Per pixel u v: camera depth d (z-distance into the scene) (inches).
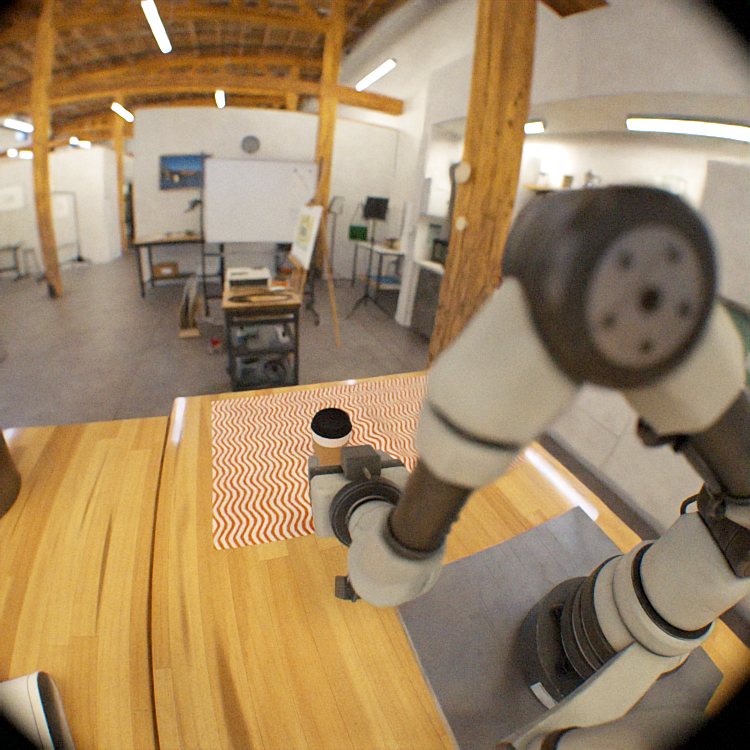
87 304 149.60
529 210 4.06
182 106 143.54
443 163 126.39
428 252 145.34
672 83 33.85
